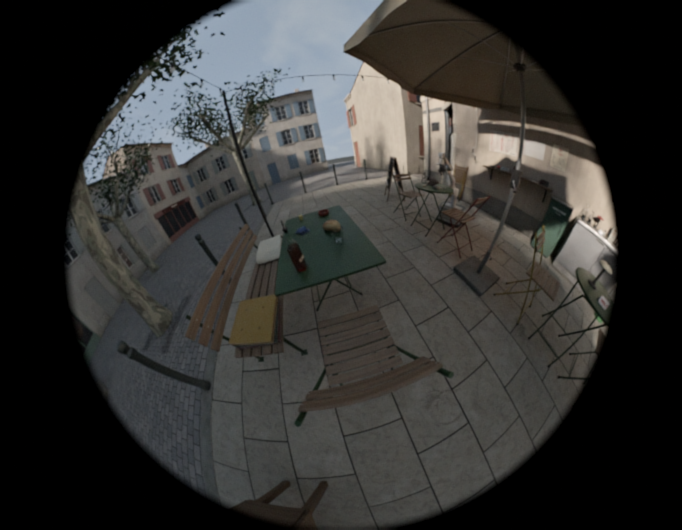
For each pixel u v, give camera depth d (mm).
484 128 1409
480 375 552
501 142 1239
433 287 1289
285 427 544
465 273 1239
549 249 852
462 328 891
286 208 4330
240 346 640
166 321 1231
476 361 645
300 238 1054
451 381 619
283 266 825
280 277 753
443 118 2765
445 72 509
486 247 1515
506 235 1594
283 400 713
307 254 877
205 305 622
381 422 540
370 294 1394
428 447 313
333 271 723
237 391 730
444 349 820
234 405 624
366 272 1635
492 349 647
